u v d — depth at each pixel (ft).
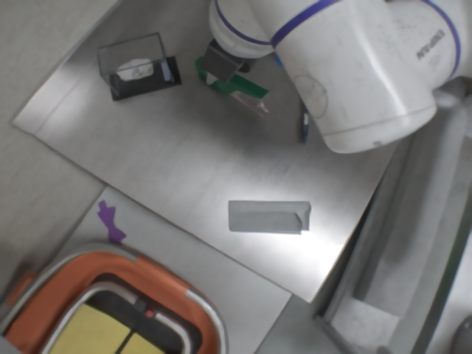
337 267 4.206
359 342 3.529
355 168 1.545
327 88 0.681
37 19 1.242
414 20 0.627
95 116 1.645
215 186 1.533
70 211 2.536
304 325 4.015
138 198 1.524
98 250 2.050
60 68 1.522
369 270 3.576
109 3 1.584
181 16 1.809
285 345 3.952
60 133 1.624
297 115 1.625
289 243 1.457
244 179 1.540
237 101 1.651
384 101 0.631
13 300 1.945
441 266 4.164
